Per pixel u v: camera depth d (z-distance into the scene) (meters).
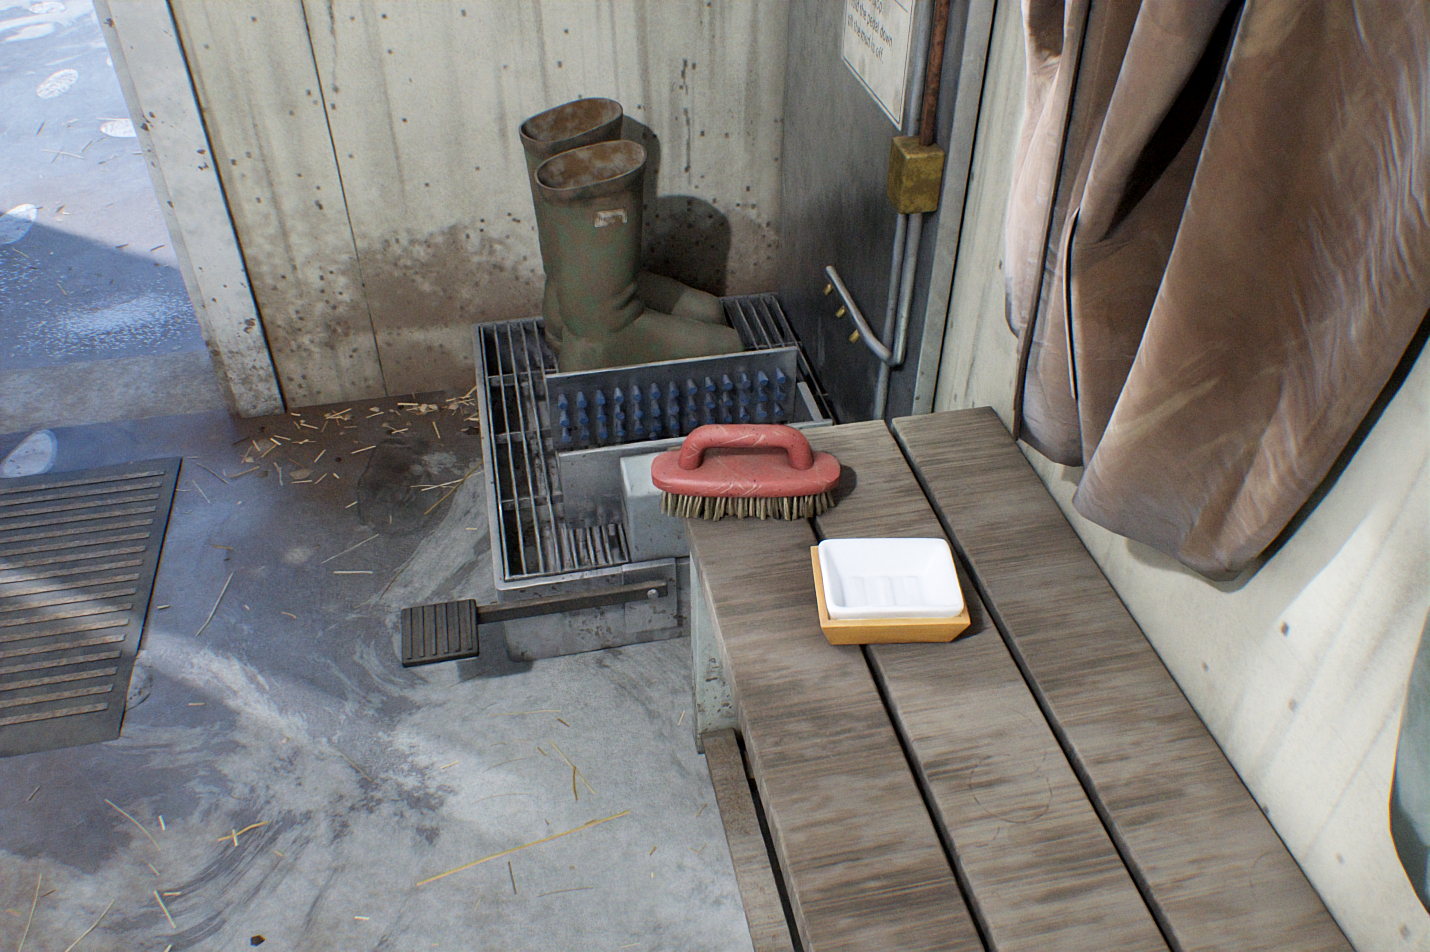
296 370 1.949
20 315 2.211
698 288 2.021
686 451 1.075
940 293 1.319
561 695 1.513
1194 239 0.712
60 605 1.620
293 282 1.848
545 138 1.715
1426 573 0.675
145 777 1.407
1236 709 0.881
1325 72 0.659
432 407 1.995
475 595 1.651
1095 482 0.819
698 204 1.919
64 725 1.460
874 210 1.464
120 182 2.654
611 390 1.629
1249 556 0.792
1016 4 1.084
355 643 1.578
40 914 1.268
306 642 1.579
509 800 1.388
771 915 1.230
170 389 2.023
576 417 1.645
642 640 1.577
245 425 1.953
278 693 1.510
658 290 1.819
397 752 1.440
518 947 1.245
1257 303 0.724
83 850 1.329
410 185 1.791
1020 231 0.950
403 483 1.841
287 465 1.872
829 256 1.687
